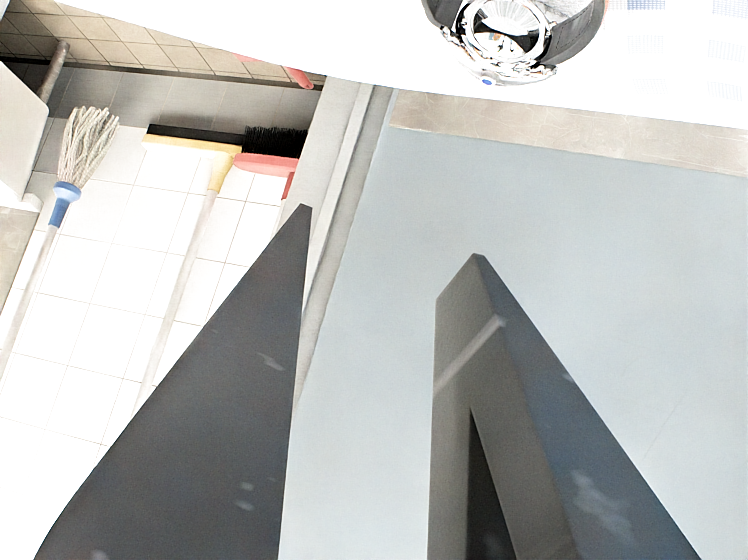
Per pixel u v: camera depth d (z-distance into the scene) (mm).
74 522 80
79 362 2421
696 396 1607
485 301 125
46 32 2627
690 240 1697
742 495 1539
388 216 1837
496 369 120
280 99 2540
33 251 2572
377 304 1784
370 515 1658
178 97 2624
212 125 2565
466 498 122
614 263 1714
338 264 1884
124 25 2485
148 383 2298
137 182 2562
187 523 85
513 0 425
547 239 1755
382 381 1733
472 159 1839
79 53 2693
